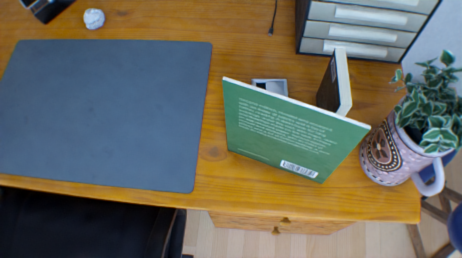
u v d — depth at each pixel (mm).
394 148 555
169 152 712
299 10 782
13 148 720
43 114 754
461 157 1480
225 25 853
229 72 794
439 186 514
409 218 649
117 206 846
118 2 897
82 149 717
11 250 780
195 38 837
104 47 829
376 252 1321
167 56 813
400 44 733
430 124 463
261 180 688
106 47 829
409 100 480
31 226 808
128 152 713
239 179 690
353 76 787
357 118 742
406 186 676
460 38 1166
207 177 692
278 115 490
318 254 1326
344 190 676
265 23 855
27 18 888
